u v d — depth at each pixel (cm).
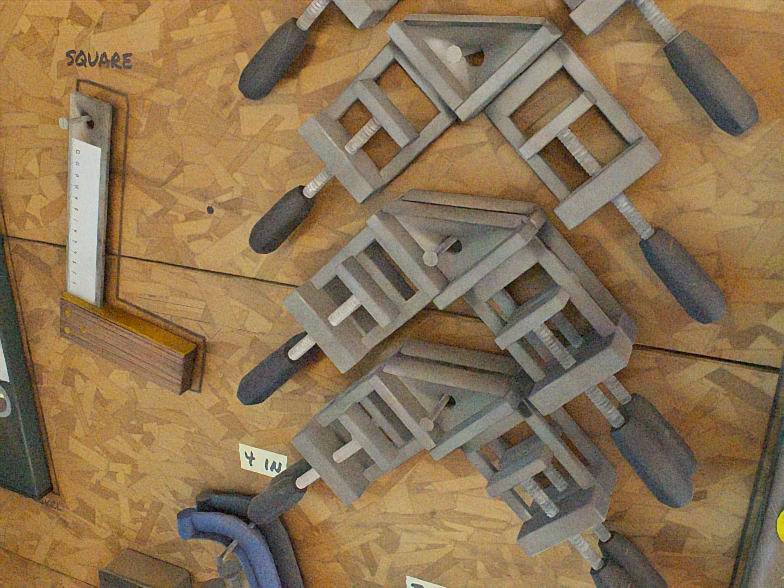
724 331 46.4
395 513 62.2
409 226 47.7
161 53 55.7
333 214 54.6
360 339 52.5
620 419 45.5
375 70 48.4
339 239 55.2
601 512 47.6
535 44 41.9
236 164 56.5
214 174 57.6
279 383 54.9
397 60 47.6
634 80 43.4
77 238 63.7
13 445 76.8
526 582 59.3
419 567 63.3
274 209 53.0
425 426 47.9
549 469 52.0
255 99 51.2
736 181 43.1
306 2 49.8
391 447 54.0
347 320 52.7
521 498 52.3
